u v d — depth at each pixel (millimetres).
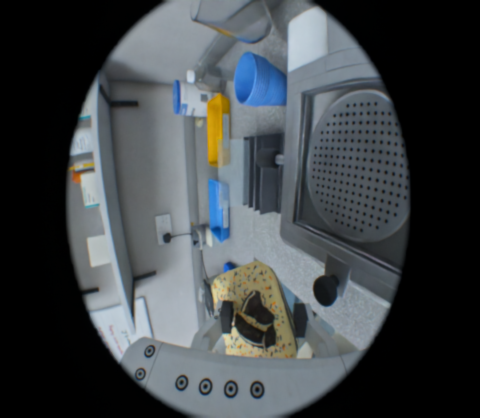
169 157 847
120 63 496
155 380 77
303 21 166
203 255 1005
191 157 904
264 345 113
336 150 135
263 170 329
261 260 463
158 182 839
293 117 160
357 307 234
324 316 293
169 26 370
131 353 89
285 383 75
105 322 767
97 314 735
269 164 205
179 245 970
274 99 284
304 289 334
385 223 106
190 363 87
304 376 76
